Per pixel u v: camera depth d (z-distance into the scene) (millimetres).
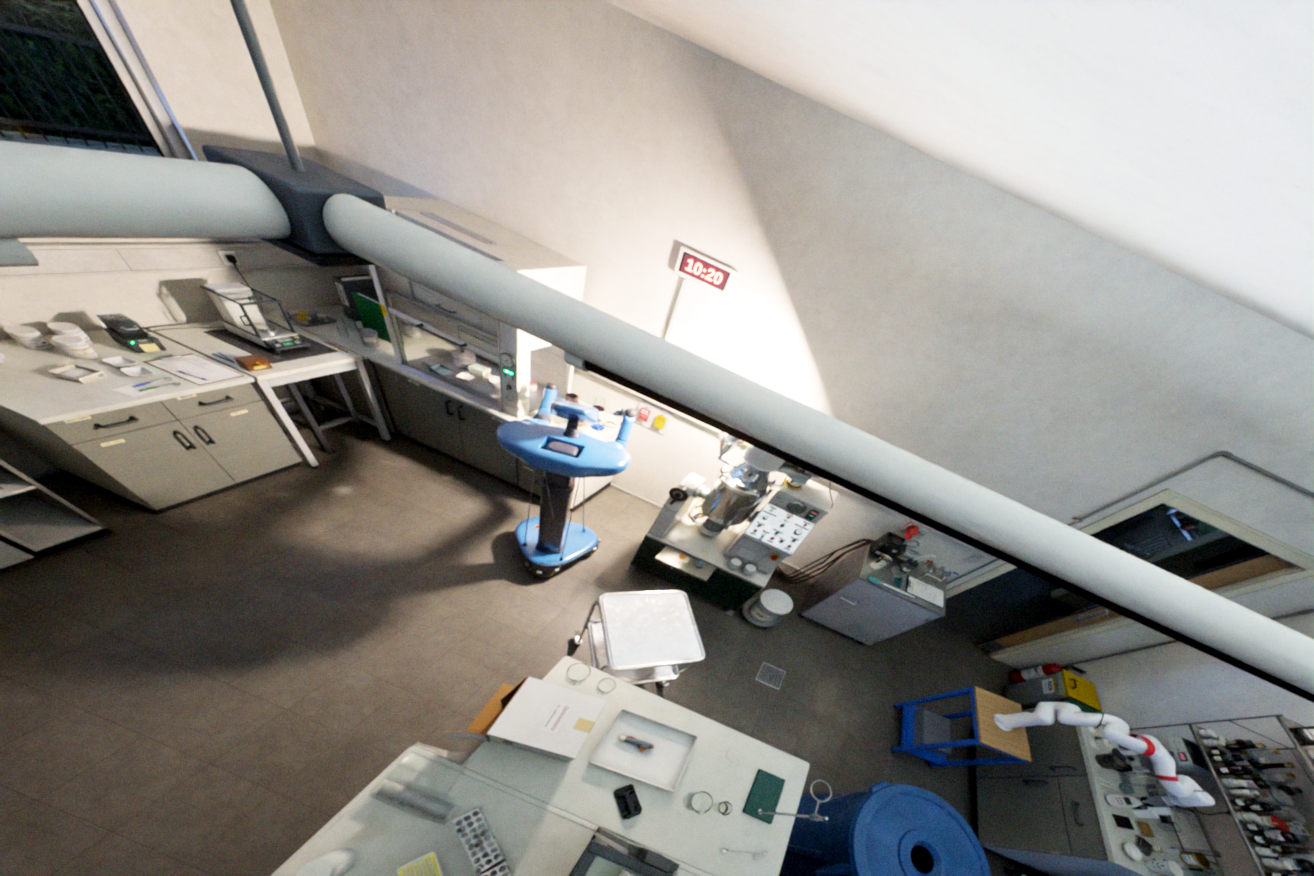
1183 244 1147
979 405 2330
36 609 2014
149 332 2321
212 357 2348
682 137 1880
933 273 1953
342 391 2957
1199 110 480
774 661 3194
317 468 3051
